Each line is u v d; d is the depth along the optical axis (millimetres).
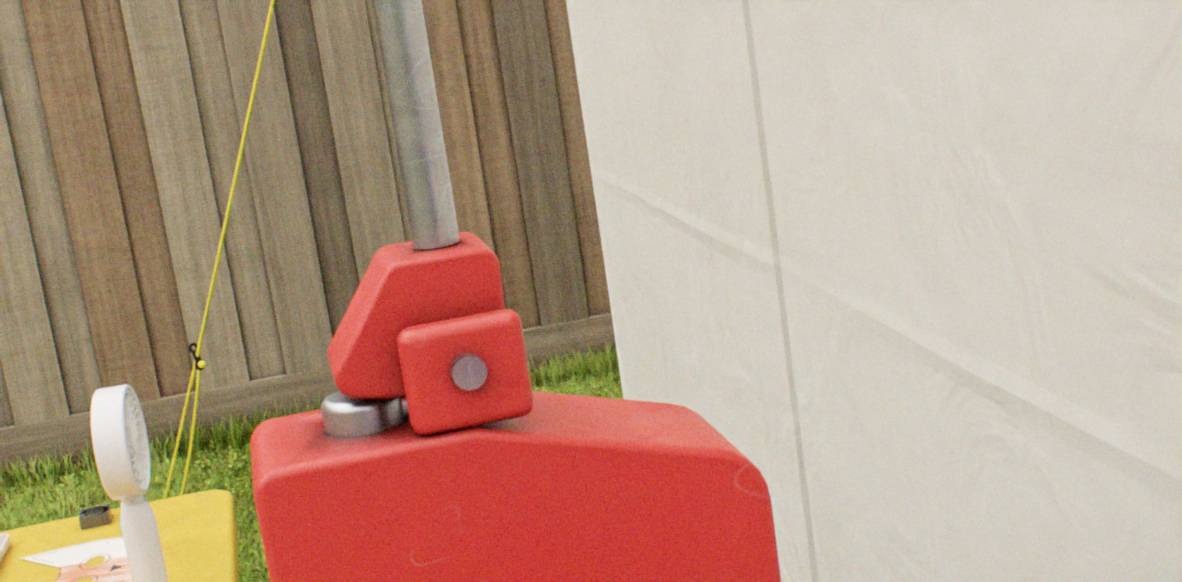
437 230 491
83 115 3814
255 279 3979
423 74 483
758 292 1572
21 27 3764
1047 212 963
